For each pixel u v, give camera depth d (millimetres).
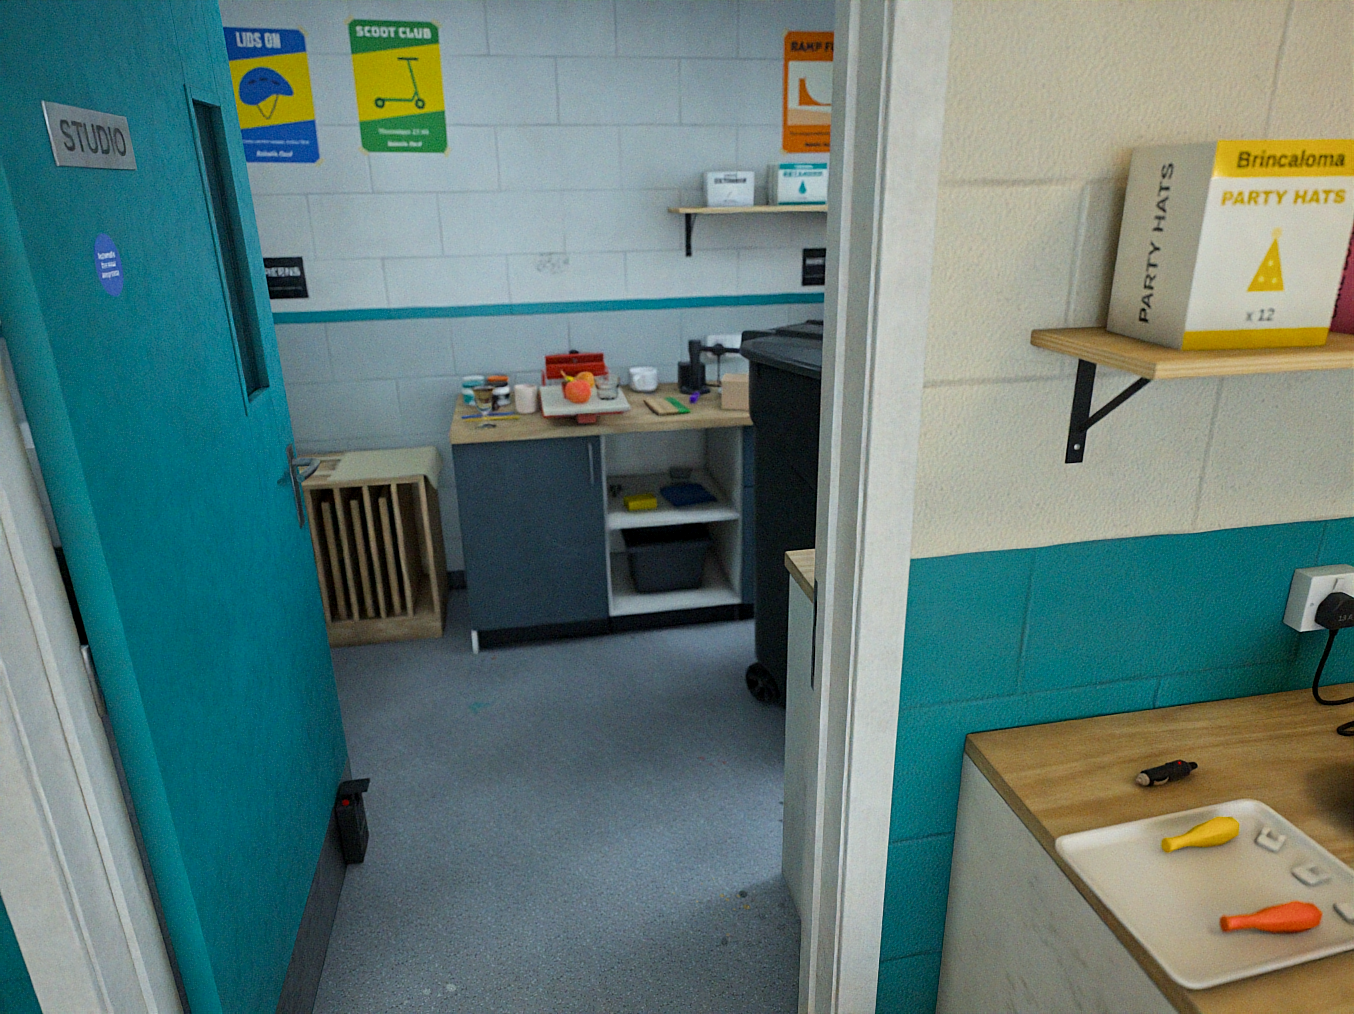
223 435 1539
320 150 3083
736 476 3208
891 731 1189
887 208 953
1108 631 1223
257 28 2929
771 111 3331
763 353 2362
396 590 3251
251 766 1547
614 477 3648
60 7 1079
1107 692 1260
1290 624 1264
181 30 1491
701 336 3564
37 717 1000
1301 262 883
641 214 3363
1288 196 859
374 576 3459
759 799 2417
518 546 3074
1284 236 872
